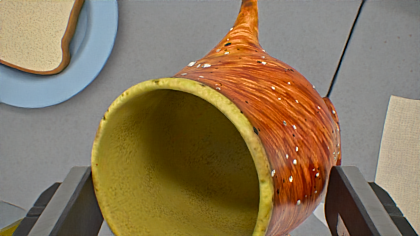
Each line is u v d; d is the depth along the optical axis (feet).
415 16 1.170
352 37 1.196
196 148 0.528
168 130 0.496
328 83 1.208
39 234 0.273
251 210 0.488
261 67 0.373
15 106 1.267
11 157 1.343
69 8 1.222
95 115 1.301
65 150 1.319
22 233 0.292
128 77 1.283
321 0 1.200
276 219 0.300
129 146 0.389
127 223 0.360
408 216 1.194
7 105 1.337
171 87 0.295
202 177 0.522
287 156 0.308
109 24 1.225
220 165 0.527
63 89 1.253
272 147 0.288
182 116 0.511
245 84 0.333
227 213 0.490
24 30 1.244
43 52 1.240
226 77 0.335
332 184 0.364
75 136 1.313
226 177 0.522
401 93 1.184
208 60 0.396
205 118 0.522
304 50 1.213
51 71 1.241
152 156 0.452
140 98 0.335
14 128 1.337
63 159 1.321
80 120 1.308
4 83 1.279
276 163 0.286
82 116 1.307
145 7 1.266
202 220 0.456
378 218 0.286
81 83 1.243
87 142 1.308
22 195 1.344
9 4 1.245
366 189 0.321
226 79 0.330
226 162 0.526
